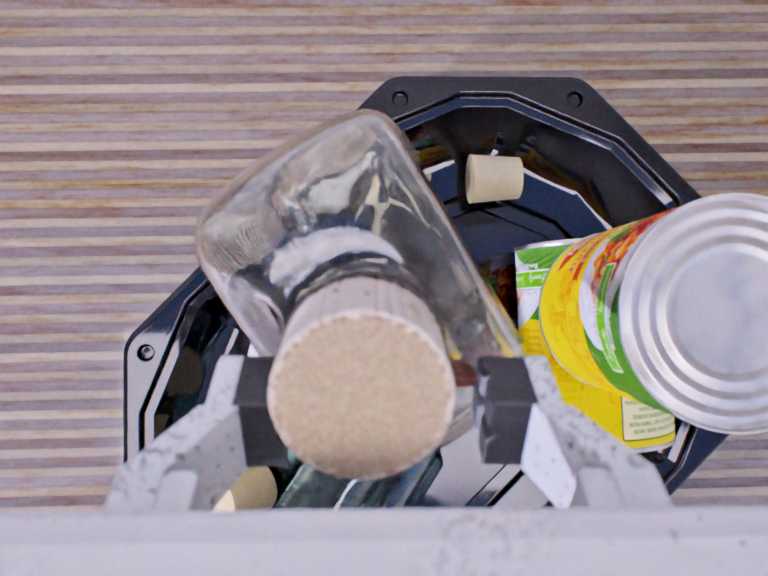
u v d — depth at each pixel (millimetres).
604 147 353
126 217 368
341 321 106
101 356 367
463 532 90
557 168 367
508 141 365
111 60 369
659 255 202
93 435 367
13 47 367
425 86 346
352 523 91
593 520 92
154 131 369
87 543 87
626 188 360
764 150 379
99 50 369
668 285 202
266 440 129
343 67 373
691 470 348
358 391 109
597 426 119
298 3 372
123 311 368
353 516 92
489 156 350
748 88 379
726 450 377
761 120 379
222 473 124
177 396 353
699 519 93
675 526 91
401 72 373
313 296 124
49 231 367
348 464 113
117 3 369
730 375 201
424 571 84
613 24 377
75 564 84
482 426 134
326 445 112
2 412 366
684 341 202
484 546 88
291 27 372
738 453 378
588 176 366
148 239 369
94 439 367
